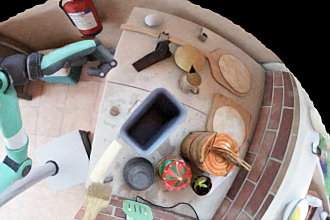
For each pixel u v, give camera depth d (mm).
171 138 489
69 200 1683
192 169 546
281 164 275
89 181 620
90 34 384
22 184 745
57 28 352
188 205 642
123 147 528
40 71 155
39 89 981
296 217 214
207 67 296
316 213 835
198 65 273
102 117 468
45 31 355
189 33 205
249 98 318
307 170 169
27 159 439
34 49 595
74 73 815
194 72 288
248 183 445
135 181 471
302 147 145
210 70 301
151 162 551
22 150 369
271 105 254
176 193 615
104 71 210
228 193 569
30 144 1318
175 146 504
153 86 386
